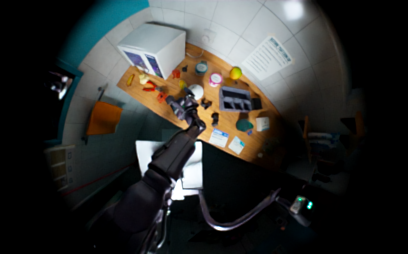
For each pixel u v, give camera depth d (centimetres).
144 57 25.4
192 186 53.3
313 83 19.1
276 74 35.3
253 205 157.0
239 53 38.4
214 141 53.0
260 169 176.6
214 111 53.5
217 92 54.3
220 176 149.1
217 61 53.0
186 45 46.4
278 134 70.9
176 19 25.1
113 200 60.6
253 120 61.0
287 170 104.8
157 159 10.2
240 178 160.6
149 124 122.6
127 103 62.6
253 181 171.6
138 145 45.5
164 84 46.5
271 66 32.9
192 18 23.7
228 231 68.2
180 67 48.8
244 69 49.1
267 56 29.0
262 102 64.6
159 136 126.4
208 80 53.1
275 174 200.1
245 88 60.2
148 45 21.6
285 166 101.5
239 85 58.9
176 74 43.2
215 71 54.6
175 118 48.1
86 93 16.5
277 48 21.1
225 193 151.8
